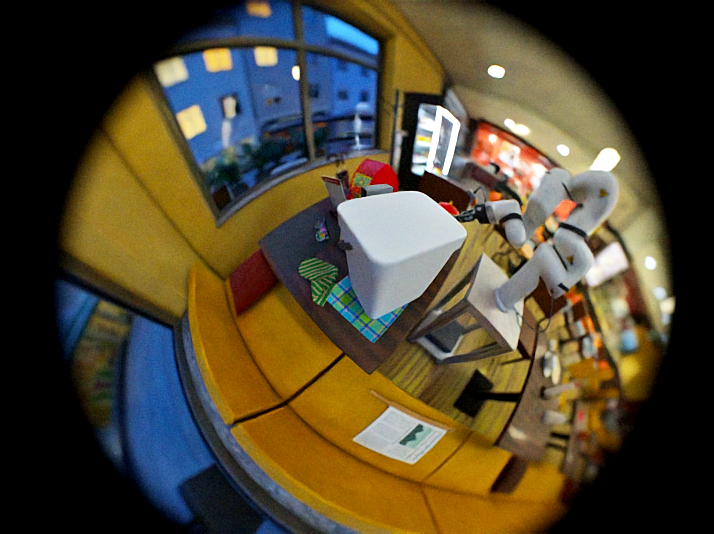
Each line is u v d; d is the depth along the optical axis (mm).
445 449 290
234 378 322
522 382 647
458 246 229
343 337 382
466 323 1122
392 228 205
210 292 528
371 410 480
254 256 770
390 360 1006
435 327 668
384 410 478
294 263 495
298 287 451
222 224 700
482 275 456
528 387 200
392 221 213
